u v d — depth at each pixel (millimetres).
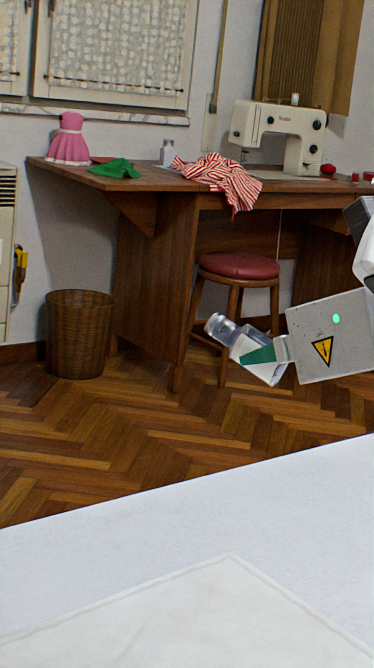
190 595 991
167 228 3453
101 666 866
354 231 694
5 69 3205
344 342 682
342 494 1269
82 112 3453
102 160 3435
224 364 3588
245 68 3948
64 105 3441
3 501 2563
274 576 1051
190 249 3368
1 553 1020
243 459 3027
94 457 2891
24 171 3387
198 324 3770
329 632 964
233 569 1051
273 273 3622
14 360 3536
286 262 4402
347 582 1061
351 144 4500
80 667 861
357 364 675
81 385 3436
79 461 2851
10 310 3489
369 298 669
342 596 1032
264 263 3655
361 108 4485
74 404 3260
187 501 1188
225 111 3933
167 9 3580
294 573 1063
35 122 3368
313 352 704
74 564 1018
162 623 939
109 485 2732
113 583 994
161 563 1044
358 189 3846
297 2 3856
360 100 4467
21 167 3375
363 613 1007
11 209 3221
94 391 3398
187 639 920
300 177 3863
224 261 3593
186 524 1132
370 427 3447
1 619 913
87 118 3504
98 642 898
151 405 3348
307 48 3951
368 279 618
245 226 4097
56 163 3287
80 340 3426
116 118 3555
